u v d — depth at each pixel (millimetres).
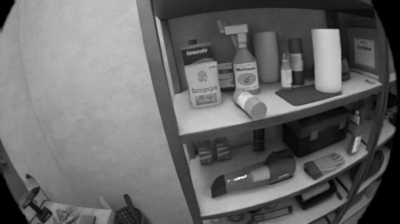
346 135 805
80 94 923
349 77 631
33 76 865
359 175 652
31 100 914
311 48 886
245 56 641
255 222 847
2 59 614
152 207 1206
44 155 952
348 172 930
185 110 653
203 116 576
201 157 917
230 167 871
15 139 694
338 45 468
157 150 1043
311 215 765
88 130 993
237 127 497
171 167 1085
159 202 1187
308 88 617
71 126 982
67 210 715
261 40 736
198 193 740
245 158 912
